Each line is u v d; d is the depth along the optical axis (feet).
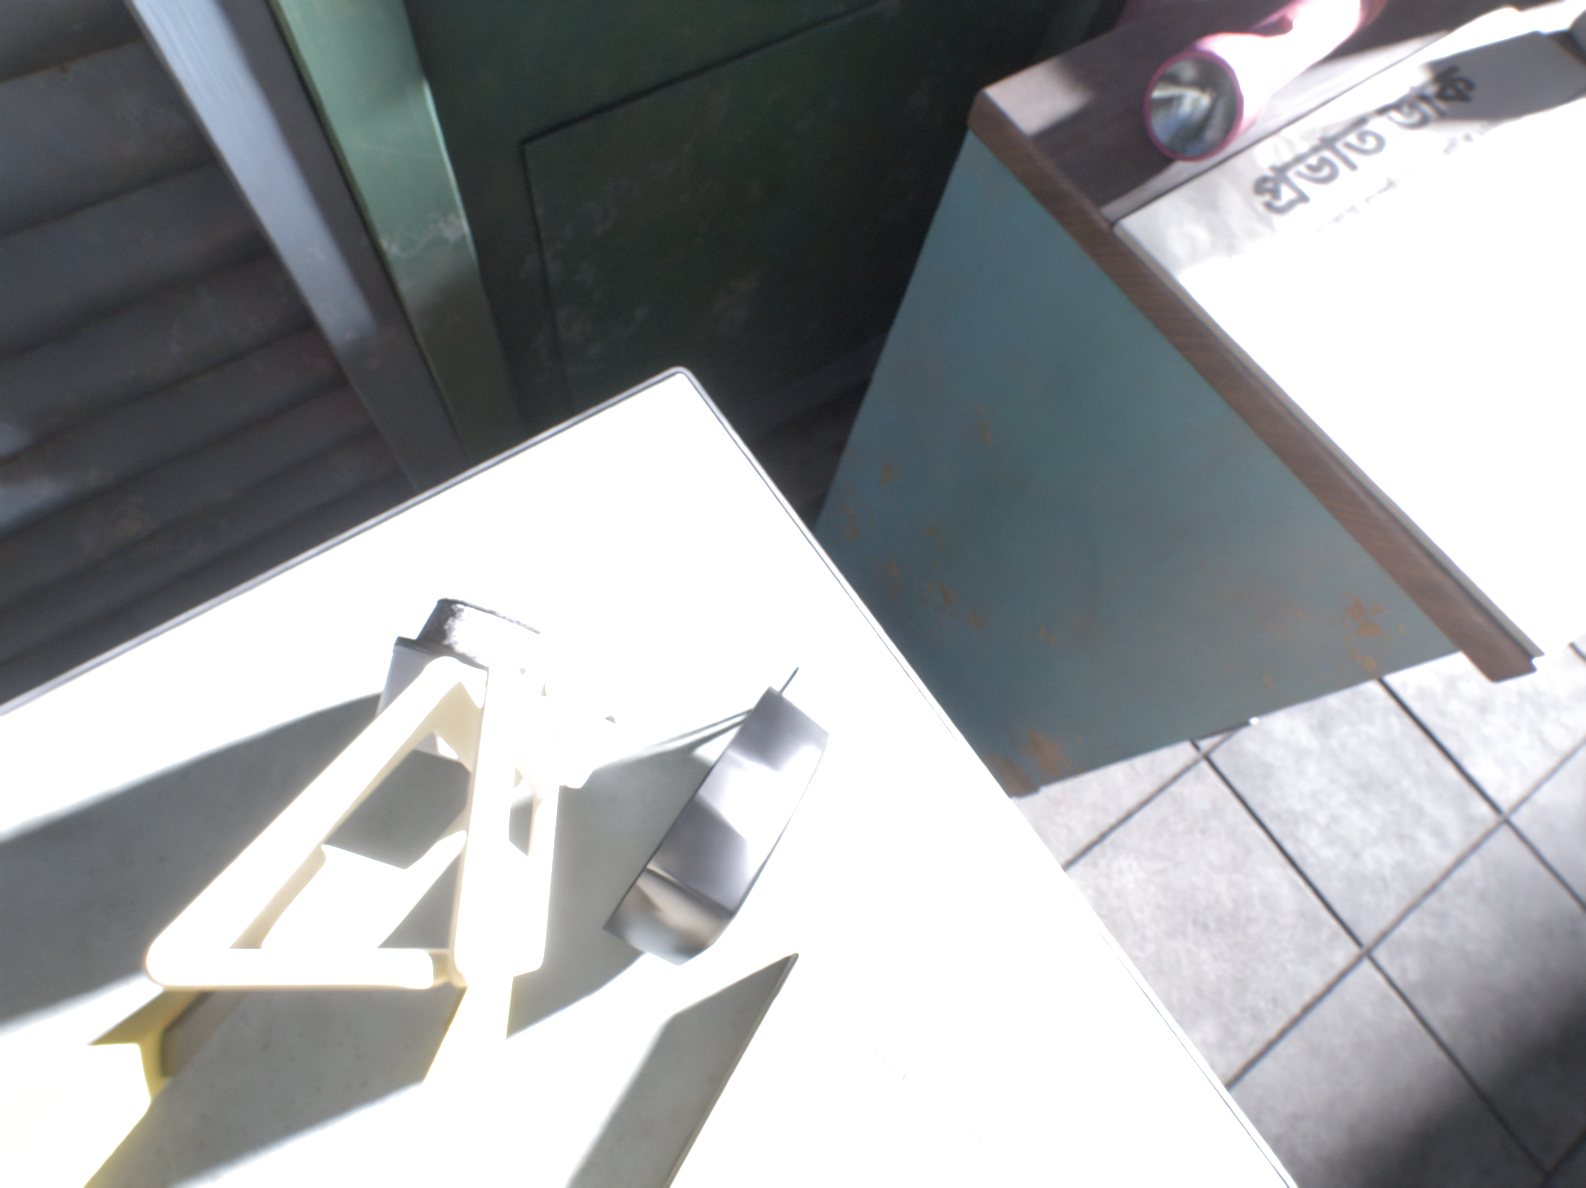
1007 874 1.065
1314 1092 3.338
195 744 1.027
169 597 2.595
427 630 0.800
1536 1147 3.346
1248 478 1.508
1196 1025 3.382
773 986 0.995
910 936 1.029
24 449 1.887
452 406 2.329
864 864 1.053
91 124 1.422
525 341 2.492
